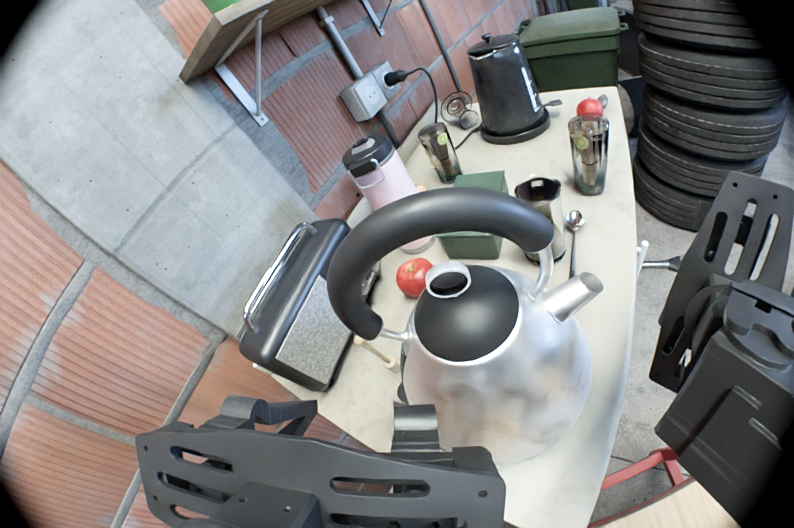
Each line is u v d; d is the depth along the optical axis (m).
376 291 0.525
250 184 0.467
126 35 0.254
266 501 0.070
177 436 0.086
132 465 0.341
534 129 0.560
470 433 0.224
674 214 0.994
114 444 0.321
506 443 0.220
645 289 0.997
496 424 0.209
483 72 0.508
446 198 0.138
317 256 0.409
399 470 0.076
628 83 1.196
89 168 0.267
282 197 0.522
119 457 0.324
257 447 0.082
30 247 0.227
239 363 0.509
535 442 0.221
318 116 0.578
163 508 0.082
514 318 0.195
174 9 0.305
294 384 0.481
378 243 0.150
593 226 0.383
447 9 0.930
